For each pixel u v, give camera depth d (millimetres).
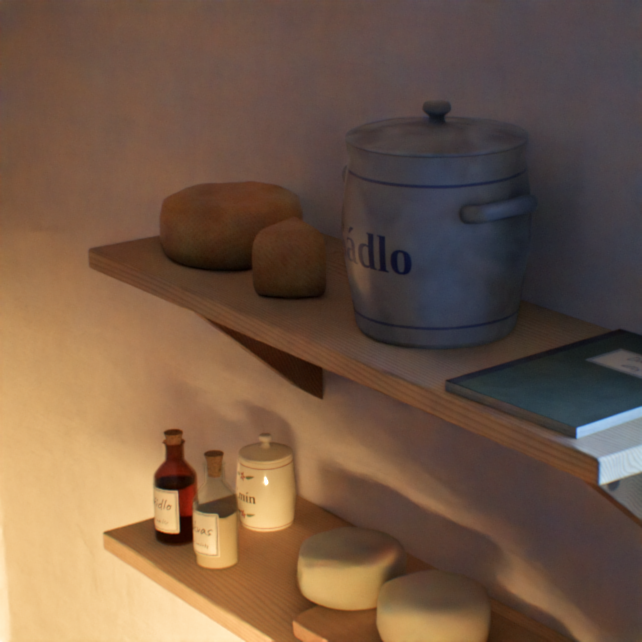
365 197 1633
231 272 1898
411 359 1627
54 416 2675
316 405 2122
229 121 2163
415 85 1873
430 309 1634
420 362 1619
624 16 1622
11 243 2687
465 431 1909
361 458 2069
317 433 2131
